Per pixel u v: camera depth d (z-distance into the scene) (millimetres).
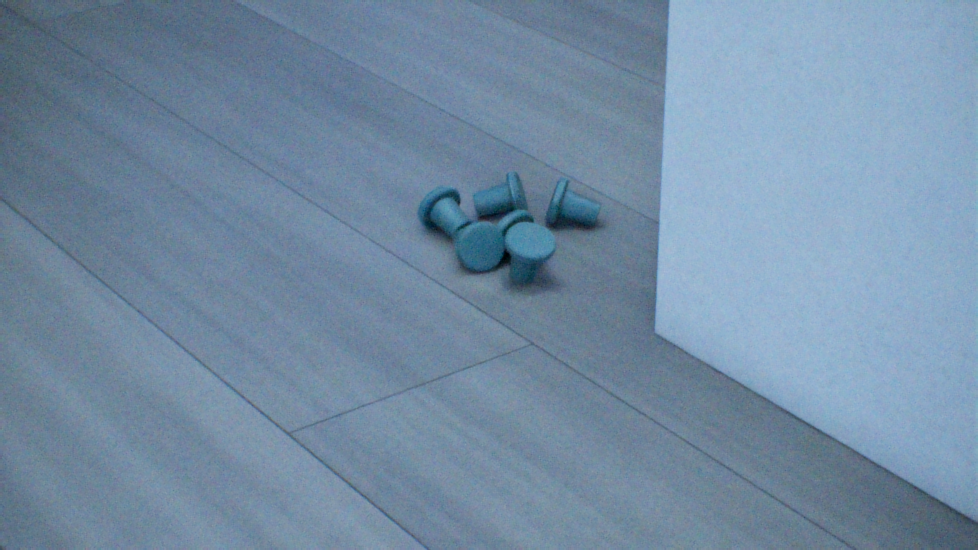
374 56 1642
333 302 1232
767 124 1052
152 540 992
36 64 1623
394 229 1331
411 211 1357
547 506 1021
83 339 1187
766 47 1035
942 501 1024
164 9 1752
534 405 1116
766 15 1028
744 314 1116
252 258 1289
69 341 1185
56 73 1604
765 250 1084
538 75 1601
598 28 1707
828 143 1017
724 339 1138
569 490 1035
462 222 1301
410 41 1676
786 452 1070
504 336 1191
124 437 1083
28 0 1775
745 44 1048
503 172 1419
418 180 1406
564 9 1754
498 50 1655
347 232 1326
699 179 1115
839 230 1029
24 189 1391
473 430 1091
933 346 996
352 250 1301
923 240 980
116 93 1563
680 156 1123
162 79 1592
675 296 1166
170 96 1557
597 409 1112
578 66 1620
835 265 1040
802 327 1077
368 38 1683
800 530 1001
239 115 1520
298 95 1559
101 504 1022
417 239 1316
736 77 1062
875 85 976
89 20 1725
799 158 1039
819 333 1067
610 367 1156
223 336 1191
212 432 1088
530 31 1699
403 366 1157
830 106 1008
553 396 1125
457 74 1603
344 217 1348
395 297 1238
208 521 1008
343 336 1191
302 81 1588
